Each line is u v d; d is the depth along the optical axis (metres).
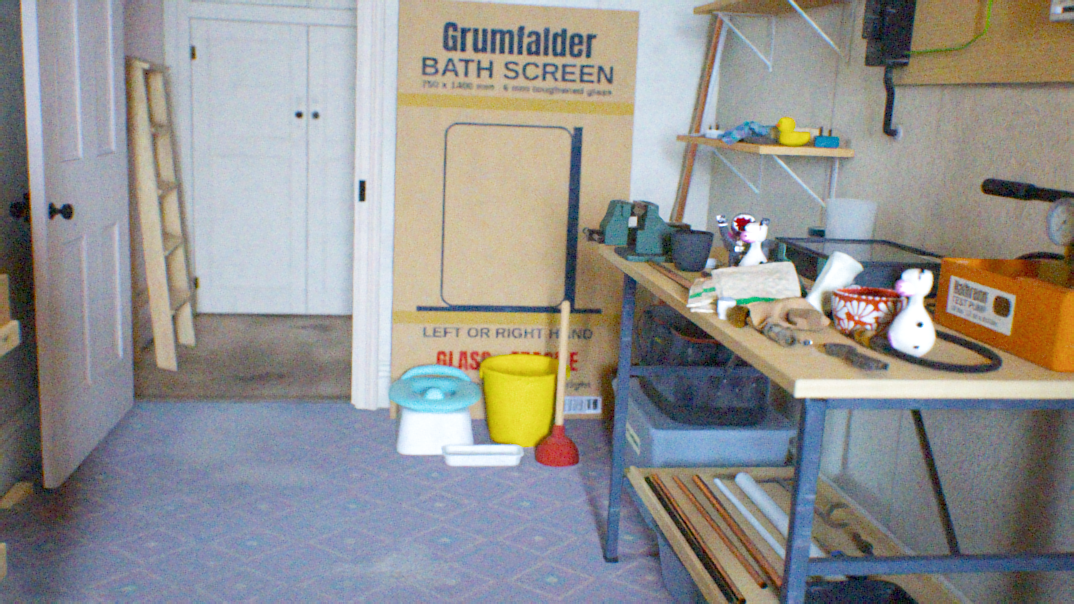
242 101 4.967
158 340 4.083
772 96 3.167
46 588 2.313
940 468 2.187
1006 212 1.975
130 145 4.249
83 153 3.009
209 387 3.913
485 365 3.491
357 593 2.353
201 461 3.138
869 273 1.957
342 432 3.462
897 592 1.877
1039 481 1.861
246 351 4.472
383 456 3.250
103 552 2.502
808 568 1.444
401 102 3.467
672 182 3.732
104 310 3.297
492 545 2.637
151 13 4.588
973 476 2.066
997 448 1.988
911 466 2.305
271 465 3.130
